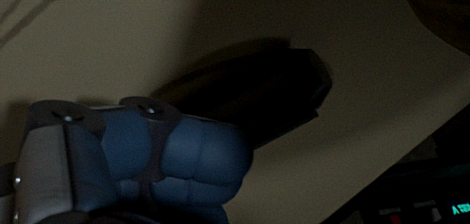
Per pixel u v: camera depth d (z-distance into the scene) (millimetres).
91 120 109
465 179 1263
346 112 242
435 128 283
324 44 195
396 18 195
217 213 144
